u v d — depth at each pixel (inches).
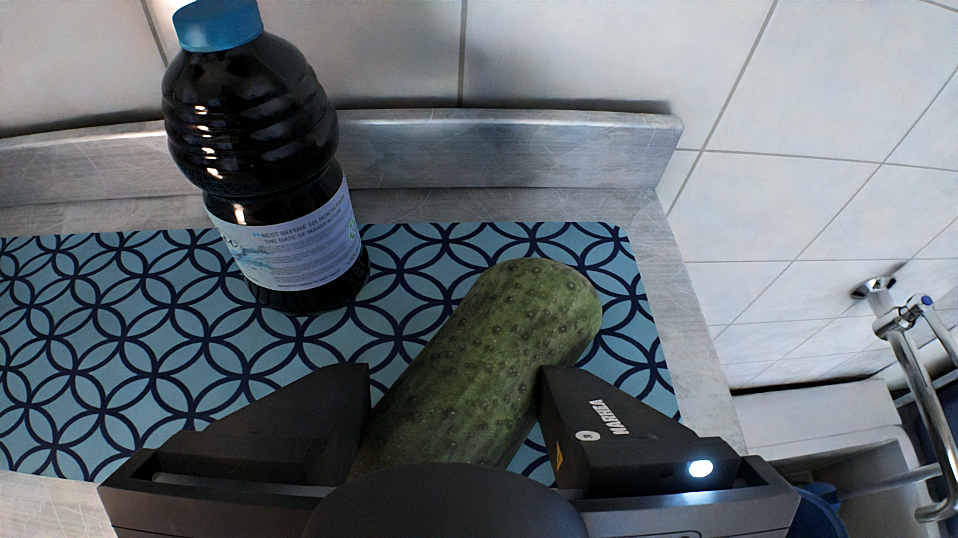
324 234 7.93
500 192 12.48
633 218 12.27
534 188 12.66
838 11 9.29
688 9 9.40
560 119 10.80
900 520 29.22
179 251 10.55
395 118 10.43
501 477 3.68
